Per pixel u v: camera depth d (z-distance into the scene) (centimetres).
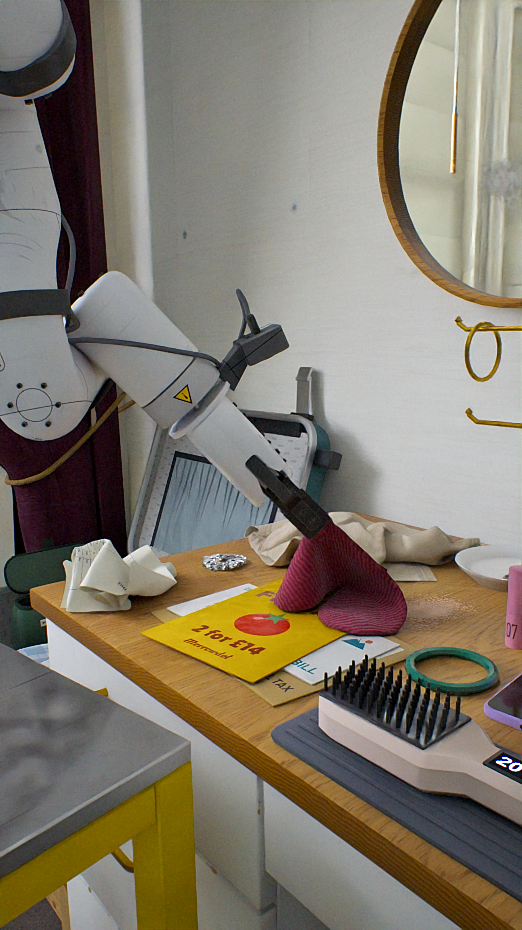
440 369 100.7
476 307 94.8
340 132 109.4
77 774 46.2
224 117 130.9
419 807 41.5
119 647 64.7
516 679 55.8
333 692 48.5
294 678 57.8
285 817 49.0
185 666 60.7
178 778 49.3
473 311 95.3
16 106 53.5
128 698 66.4
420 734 43.7
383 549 84.4
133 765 47.1
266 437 125.5
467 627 68.0
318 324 118.8
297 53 114.3
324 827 45.7
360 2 103.2
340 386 116.7
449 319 98.4
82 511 150.7
